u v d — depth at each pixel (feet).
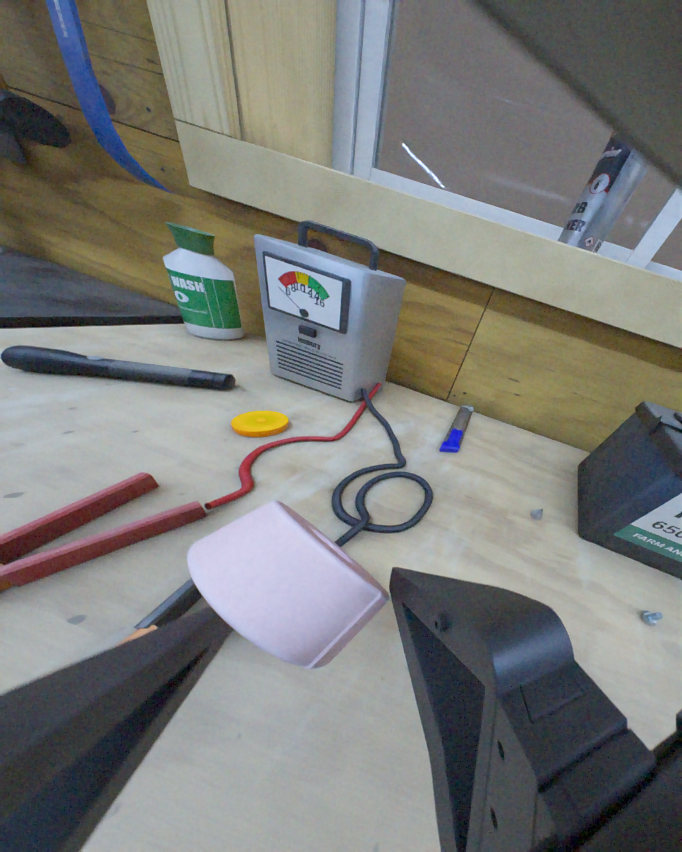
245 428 0.914
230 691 0.434
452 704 0.206
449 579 0.281
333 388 1.277
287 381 1.330
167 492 0.684
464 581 0.271
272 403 1.137
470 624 0.182
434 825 0.382
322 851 0.343
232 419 0.935
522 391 1.544
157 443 0.802
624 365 1.323
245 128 1.135
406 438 1.198
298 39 1.129
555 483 1.228
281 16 1.053
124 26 1.036
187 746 0.380
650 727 0.551
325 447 0.996
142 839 0.319
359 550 0.696
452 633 0.198
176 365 1.176
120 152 1.154
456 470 1.102
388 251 1.230
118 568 0.527
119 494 0.607
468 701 0.209
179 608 0.476
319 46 1.199
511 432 1.557
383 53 1.244
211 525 0.645
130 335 1.281
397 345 1.568
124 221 1.527
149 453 0.765
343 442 1.050
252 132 1.160
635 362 1.302
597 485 1.068
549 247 1.073
